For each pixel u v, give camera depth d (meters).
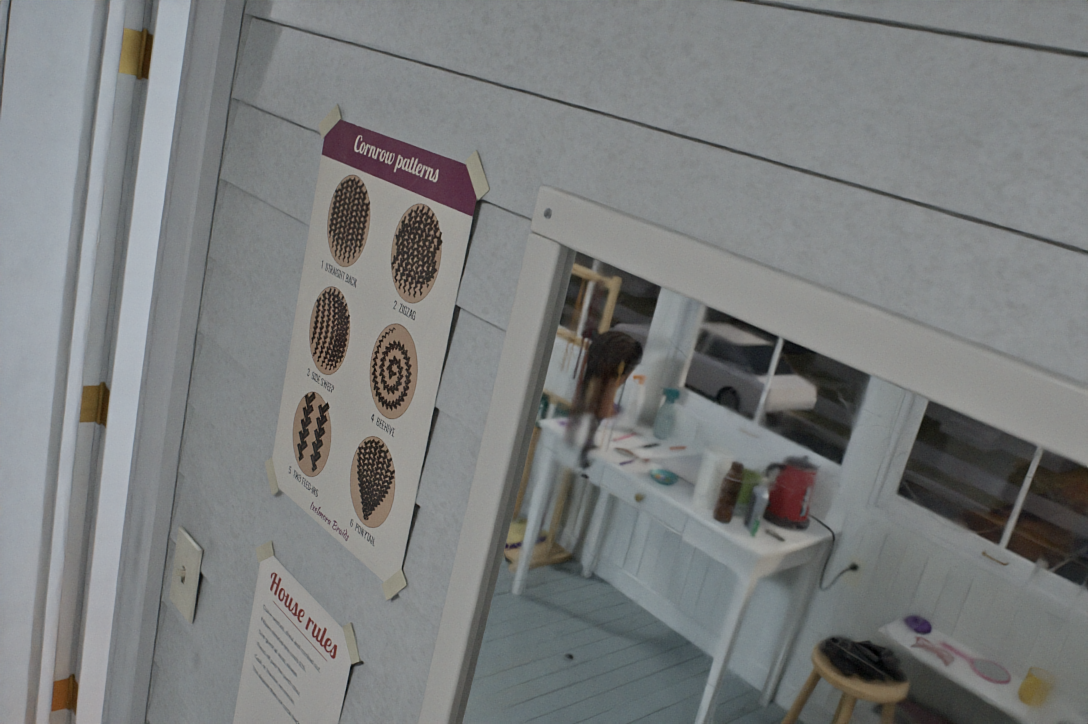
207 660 1.306
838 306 0.611
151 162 2.042
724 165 0.708
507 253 0.867
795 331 0.632
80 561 2.297
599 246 0.748
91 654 2.350
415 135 0.949
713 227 0.710
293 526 1.134
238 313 1.211
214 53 1.166
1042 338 0.555
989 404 0.547
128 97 2.003
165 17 1.959
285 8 1.109
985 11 0.568
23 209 1.938
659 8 0.745
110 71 1.950
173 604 1.358
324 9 1.055
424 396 0.943
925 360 0.573
